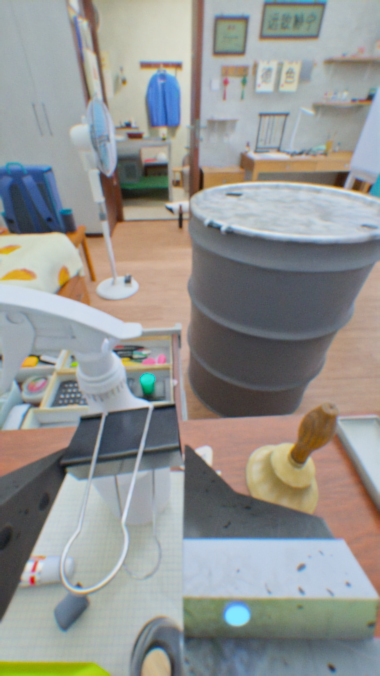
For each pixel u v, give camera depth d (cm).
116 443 11.1
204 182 269.9
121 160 394.3
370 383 132.0
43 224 163.6
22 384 55.1
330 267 61.8
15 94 206.4
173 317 176.1
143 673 13.6
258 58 239.5
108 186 286.9
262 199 92.4
